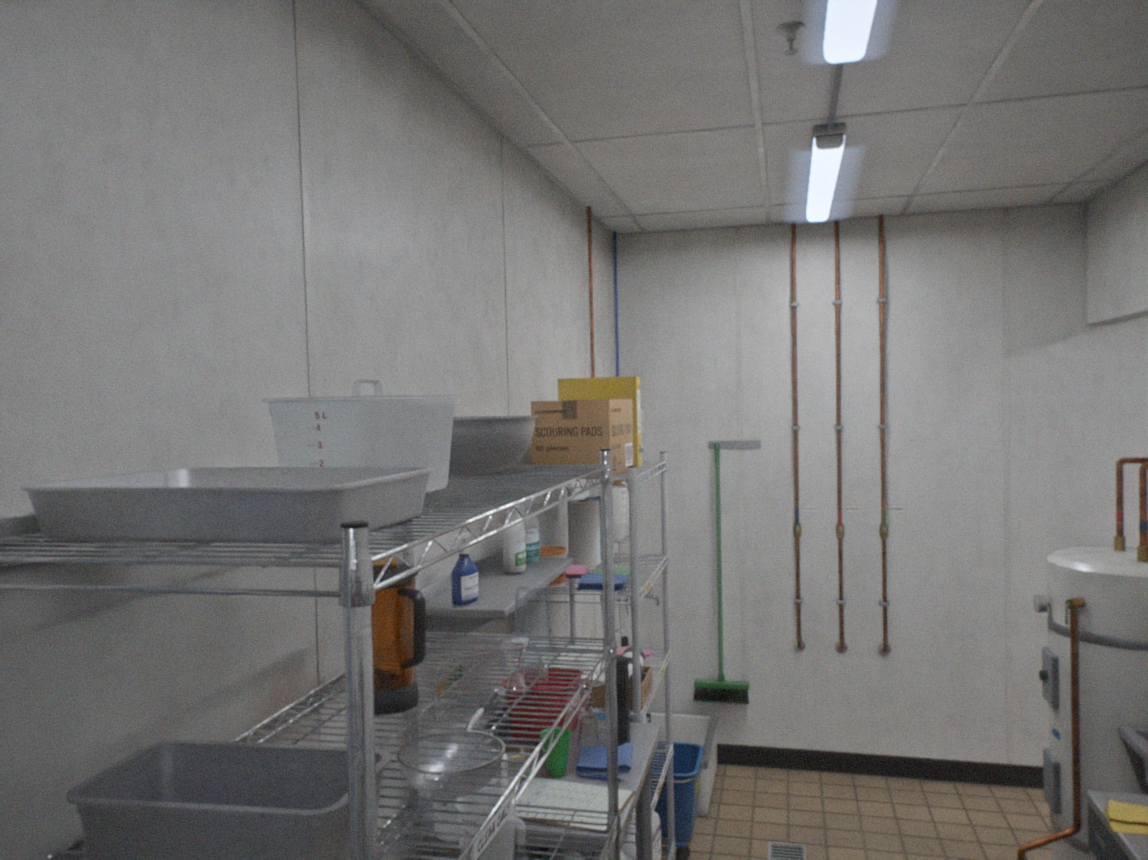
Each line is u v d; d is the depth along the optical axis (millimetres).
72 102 1140
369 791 820
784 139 2983
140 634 1241
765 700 4541
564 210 3634
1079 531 4189
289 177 1626
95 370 1168
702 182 3546
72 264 1134
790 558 4485
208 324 1393
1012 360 4222
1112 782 2771
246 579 1480
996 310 4228
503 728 2719
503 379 2824
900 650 4386
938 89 2538
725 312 4506
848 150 3139
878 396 4360
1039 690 4256
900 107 2686
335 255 1785
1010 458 4241
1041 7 2022
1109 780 2776
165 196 1303
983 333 4245
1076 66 2396
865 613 4416
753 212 4149
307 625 1664
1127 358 4116
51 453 1098
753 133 2906
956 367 4277
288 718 1519
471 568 2166
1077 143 3143
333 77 1791
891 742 4414
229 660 1434
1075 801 2822
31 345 1072
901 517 4360
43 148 1095
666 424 4596
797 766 4513
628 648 3291
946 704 4350
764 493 4500
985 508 4274
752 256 4466
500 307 2804
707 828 3921
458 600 2144
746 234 4468
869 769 4436
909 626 4372
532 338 3152
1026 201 4077
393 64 2065
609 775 1959
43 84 1098
